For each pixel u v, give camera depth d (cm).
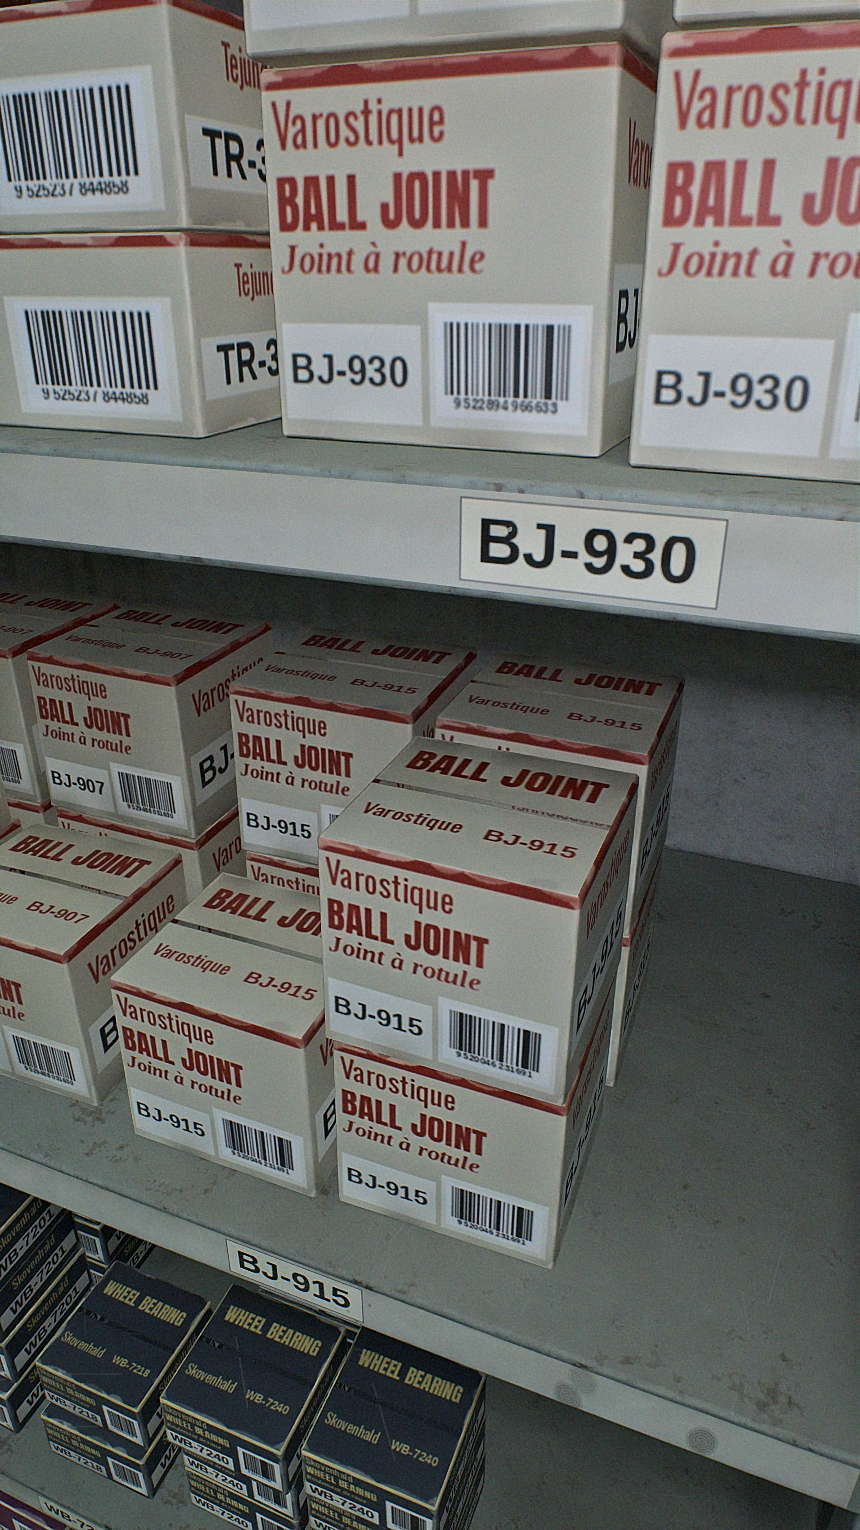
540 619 76.9
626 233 28.5
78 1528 71.6
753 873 75.4
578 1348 42.3
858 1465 38.2
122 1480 71.3
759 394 26.4
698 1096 55.3
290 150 29.2
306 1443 61.1
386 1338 67.2
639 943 55.6
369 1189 47.8
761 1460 40.1
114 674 56.4
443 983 40.1
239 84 31.4
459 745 47.0
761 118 23.8
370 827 40.2
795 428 26.4
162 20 28.0
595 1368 41.7
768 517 24.9
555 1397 43.4
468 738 49.6
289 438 33.2
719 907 71.5
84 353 33.3
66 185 31.2
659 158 25.0
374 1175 47.2
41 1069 54.7
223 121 31.0
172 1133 51.3
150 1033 48.5
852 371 25.4
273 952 49.9
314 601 83.8
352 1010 42.8
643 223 30.3
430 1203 46.6
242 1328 67.8
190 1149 51.3
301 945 50.5
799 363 25.8
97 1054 53.6
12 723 61.1
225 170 31.5
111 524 32.6
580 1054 42.3
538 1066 40.1
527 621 77.4
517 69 26.2
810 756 73.5
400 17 25.9
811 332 25.4
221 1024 46.1
